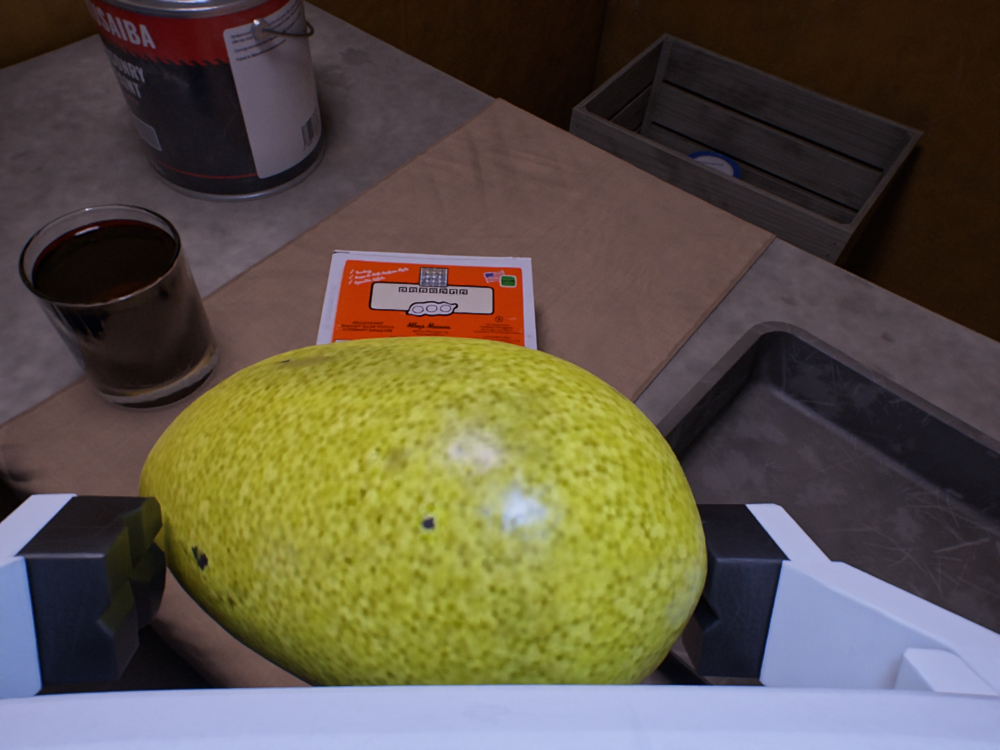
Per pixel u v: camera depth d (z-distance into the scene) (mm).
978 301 1478
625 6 1556
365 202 633
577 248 613
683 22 1499
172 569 109
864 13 1298
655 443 90
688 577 85
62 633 90
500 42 1336
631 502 82
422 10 1131
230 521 93
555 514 79
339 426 89
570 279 591
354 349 104
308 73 604
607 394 92
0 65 720
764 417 515
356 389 92
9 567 85
